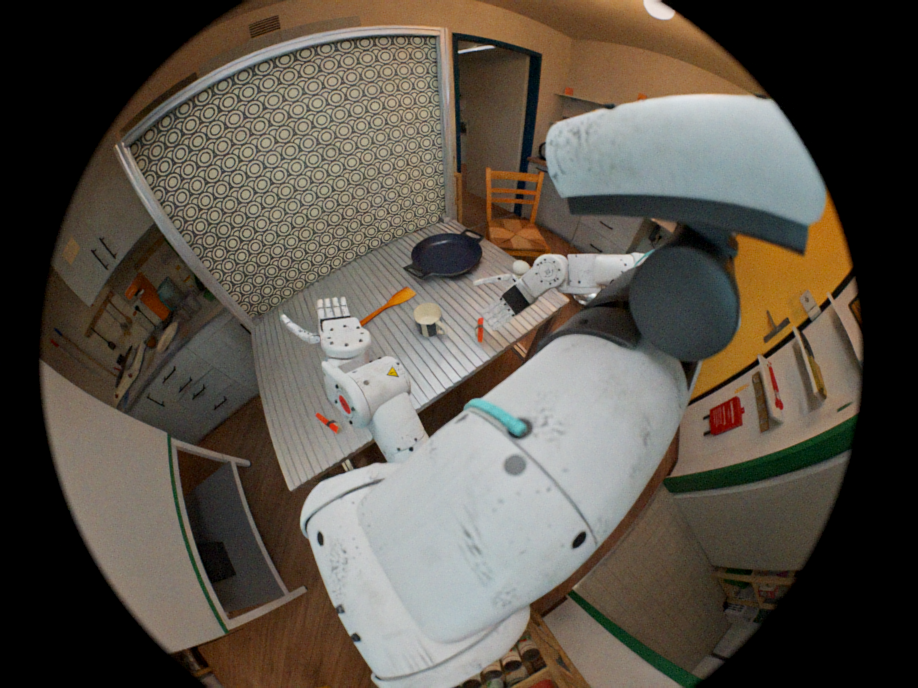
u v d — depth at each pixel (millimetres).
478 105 1792
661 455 75
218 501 881
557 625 609
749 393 630
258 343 844
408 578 71
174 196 308
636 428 71
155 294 710
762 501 326
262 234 677
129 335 666
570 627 546
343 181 744
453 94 1075
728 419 731
